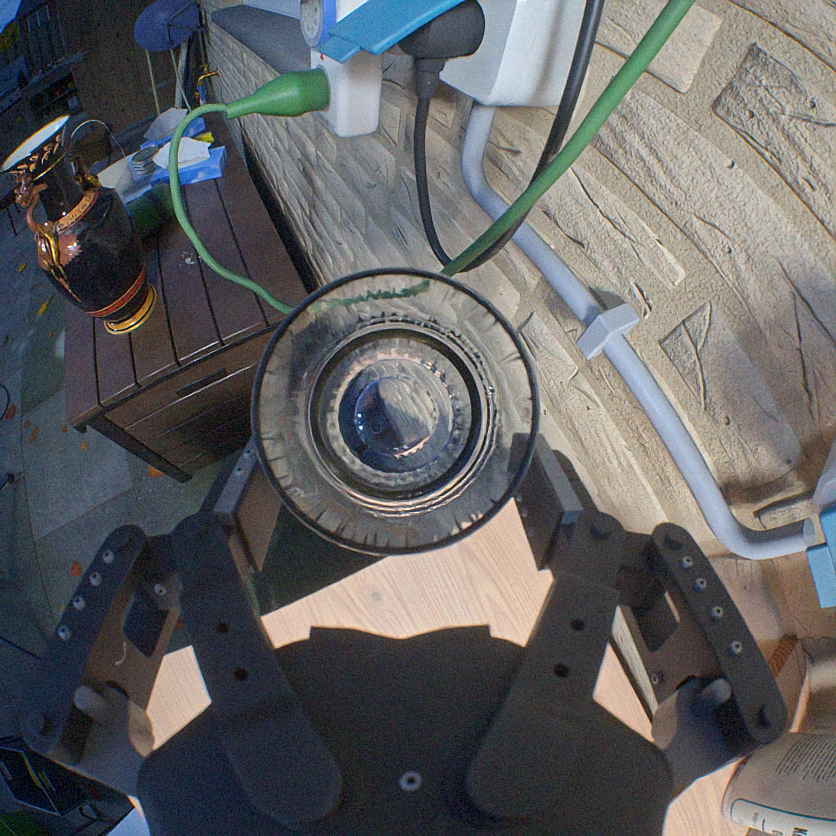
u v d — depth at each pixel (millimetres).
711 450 184
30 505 993
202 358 704
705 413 180
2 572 851
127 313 637
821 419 108
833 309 86
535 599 333
